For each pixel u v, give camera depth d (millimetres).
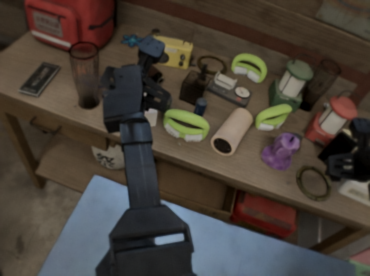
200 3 1029
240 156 852
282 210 1285
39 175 1351
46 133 1682
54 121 879
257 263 777
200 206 1204
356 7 858
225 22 1056
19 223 1338
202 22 1084
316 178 857
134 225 333
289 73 928
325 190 834
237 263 768
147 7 1099
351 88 1097
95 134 863
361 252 1005
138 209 346
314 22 950
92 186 828
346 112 819
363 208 819
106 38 1015
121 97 432
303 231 1557
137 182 370
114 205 806
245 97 983
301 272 781
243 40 1095
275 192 796
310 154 915
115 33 1125
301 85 938
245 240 815
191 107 939
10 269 1199
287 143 776
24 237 1302
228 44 1129
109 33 1020
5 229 1303
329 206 800
